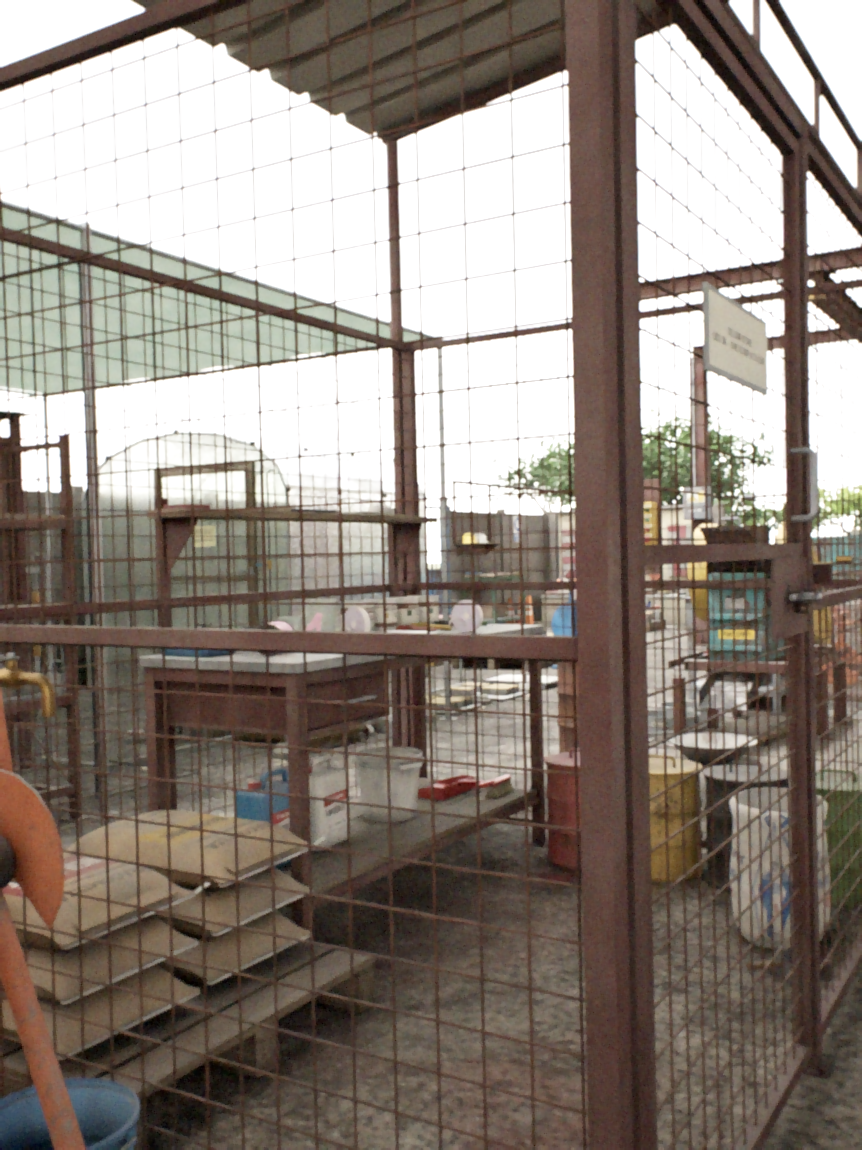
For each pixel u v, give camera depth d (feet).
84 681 32.969
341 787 11.481
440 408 24.480
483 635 4.888
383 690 10.954
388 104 14.498
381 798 12.297
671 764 12.745
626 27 4.747
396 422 15.178
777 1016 8.709
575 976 9.599
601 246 4.503
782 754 19.660
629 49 4.777
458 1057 8.114
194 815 9.644
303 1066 8.032
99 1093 6.216
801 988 7.689
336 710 10.271
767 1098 6.972
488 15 12.772
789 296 7.573
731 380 6.116
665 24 13.057
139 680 31.551
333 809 11.335
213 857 8.536
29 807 5.000
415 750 12.843
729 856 11.843
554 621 35.337
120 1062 7.296
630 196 4.781
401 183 5.074
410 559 15.152
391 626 13.462
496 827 14.863
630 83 4.786
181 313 20.656
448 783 14.266
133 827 9.266
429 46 13.216
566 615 35.108
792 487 7.605
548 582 14.084
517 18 12.843
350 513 13.260
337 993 9.048
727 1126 7.081
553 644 4.703
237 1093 7.657
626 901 4.680
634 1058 4.792
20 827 5.037
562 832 12.863
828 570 7.770
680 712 5.537
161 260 17.670
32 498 31.531
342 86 13.900
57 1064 4.867
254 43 12.648
